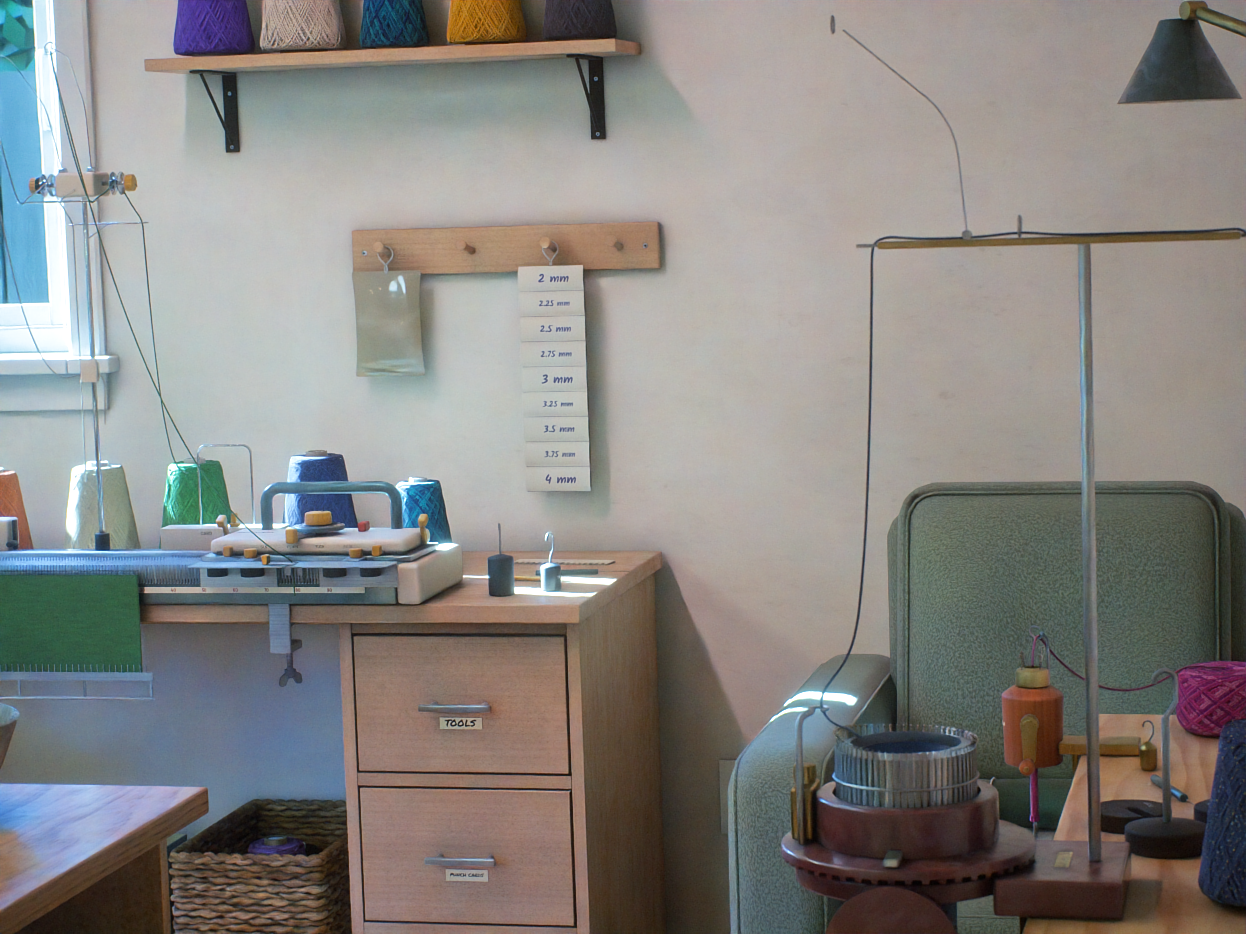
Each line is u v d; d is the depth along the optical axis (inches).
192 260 174.86
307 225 172.98
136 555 159.49
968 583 153.56
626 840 161.44
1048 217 163.04
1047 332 163.74
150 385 176.34
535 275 168.15
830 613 168.31
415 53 163.42
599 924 154.92
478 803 153.33
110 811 103.89
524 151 169.48
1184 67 129.40
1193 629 151.14
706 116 166.82
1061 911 87.69
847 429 166.92
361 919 155.62
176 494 167.08
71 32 174.40
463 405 171.99
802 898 136.97
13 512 172.23
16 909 91.32
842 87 164.87
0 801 106.25
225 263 174.41
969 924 134.90
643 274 168.66
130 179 159.30
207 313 175.01
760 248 166.93
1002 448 165.02
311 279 173.29
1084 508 88.83
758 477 168.41
